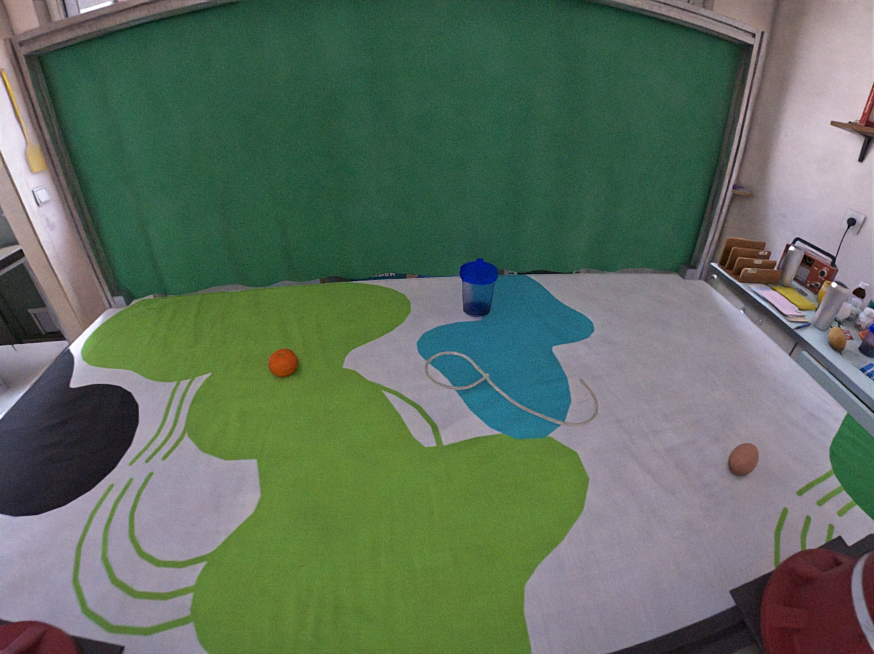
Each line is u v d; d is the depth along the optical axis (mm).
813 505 354
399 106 681
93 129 573
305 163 725
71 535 311
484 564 352
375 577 337
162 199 693
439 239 843
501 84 666
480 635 287
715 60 625
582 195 809
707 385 574
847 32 845
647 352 656
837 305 818
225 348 654
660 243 922
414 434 507
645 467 447
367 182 769
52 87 504
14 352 1484
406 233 844
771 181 1409
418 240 852
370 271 885
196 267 813
